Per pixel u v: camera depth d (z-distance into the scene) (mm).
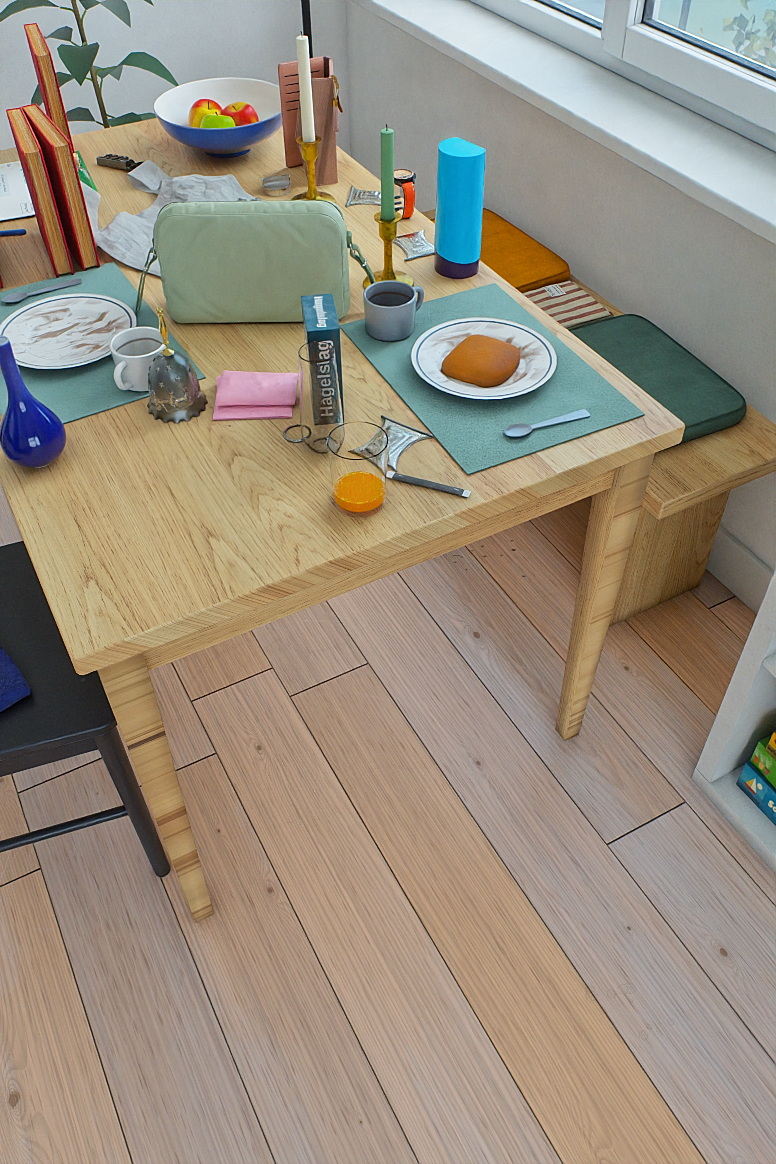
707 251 1839
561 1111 1402
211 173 1885
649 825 1720
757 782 1673
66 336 1471
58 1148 1378
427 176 2671
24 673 1401
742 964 1546
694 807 1744
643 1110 1401
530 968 1546
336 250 1412
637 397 1354
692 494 1670
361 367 1414
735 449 1744
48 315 1502
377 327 1439
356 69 2818
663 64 1803
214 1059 1458
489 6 2238
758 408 1864
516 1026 1485
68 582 1118
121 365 1327
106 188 1845
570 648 1685
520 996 1516
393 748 1841
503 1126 1389
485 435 1294
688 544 1981
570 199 2150
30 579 1533
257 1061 1455
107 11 2466
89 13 2450
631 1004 1505
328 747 1844
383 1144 1376
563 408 1333
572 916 1605
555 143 2128
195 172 1889
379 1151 1369
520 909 1615
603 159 2008
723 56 1720
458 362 1374
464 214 1509
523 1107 1406
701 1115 1396
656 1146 1369
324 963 1557
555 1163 1356
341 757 1828
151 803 1319
